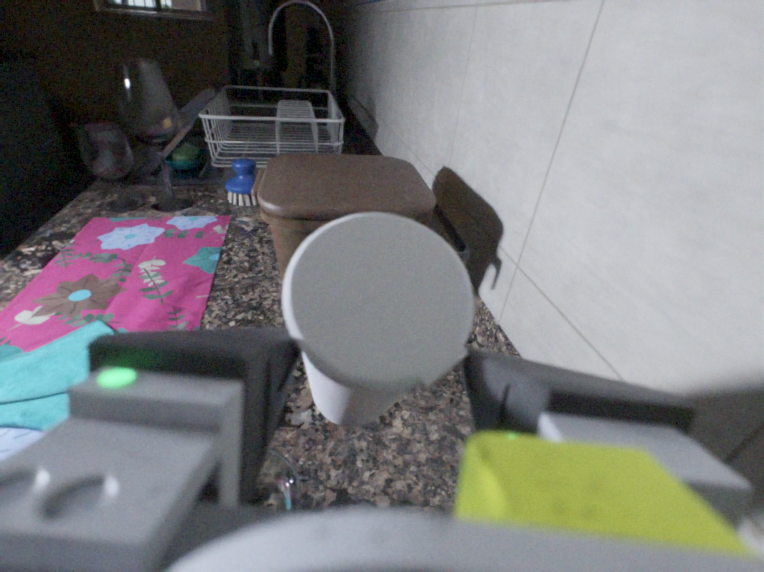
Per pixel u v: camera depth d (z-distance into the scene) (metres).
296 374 0.380
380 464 0.308
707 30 0.181
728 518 0.051
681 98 0.194
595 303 0.259
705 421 0.191
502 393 0.081
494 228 0.388
